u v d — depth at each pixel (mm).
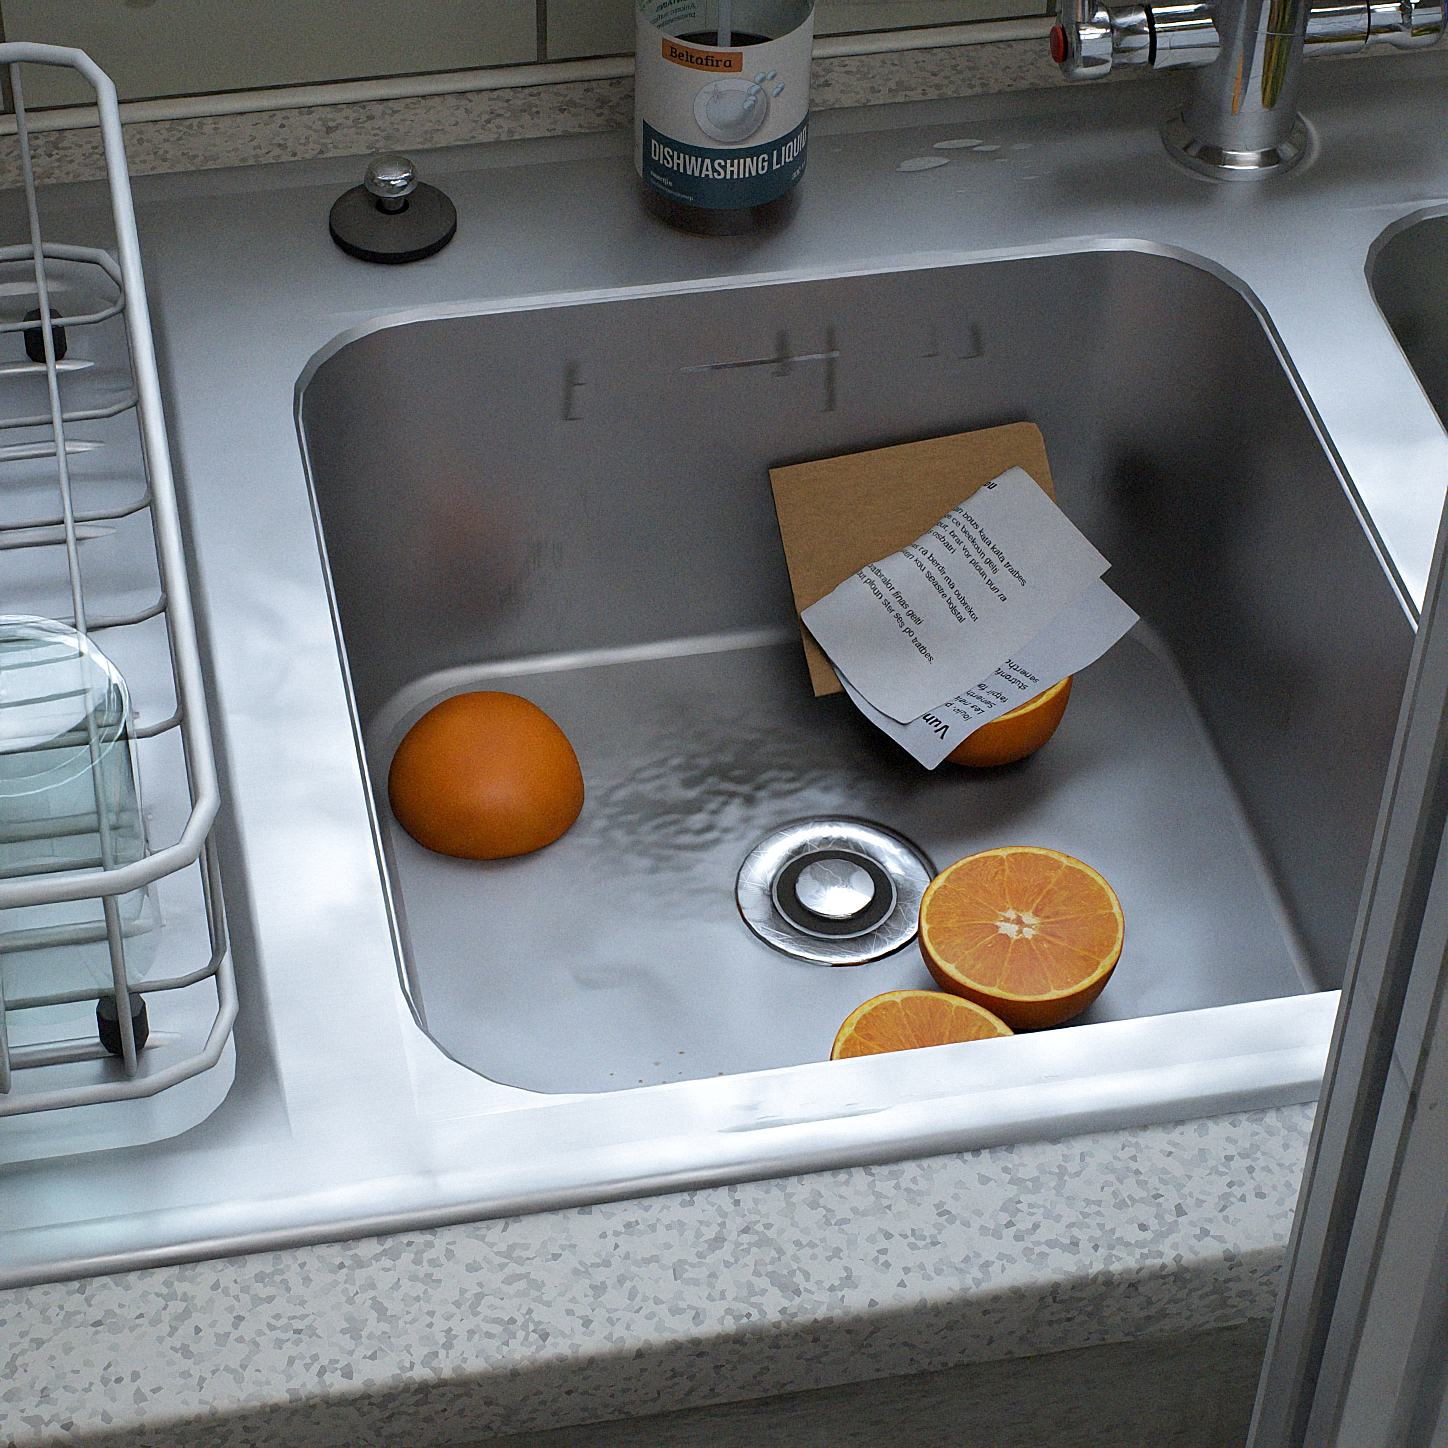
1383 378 1274
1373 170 1364
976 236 1328
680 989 1279
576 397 1324
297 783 1118
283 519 1206
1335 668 1254
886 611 1343
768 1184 1013
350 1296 982
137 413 1221
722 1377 988
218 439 1235
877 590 1342
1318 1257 876
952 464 1363
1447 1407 881
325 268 1304
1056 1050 1048
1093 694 1392
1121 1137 1028
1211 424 1350
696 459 1352
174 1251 987
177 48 1356
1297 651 1287
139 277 1137
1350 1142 844
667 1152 1015
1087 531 1409
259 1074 1036
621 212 1333
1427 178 1361
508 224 1326
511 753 1318
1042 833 1338
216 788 979
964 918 1264
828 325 1326
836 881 1313
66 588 1188
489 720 1327
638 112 1306
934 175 1355
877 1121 1025
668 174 1306
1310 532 1268
